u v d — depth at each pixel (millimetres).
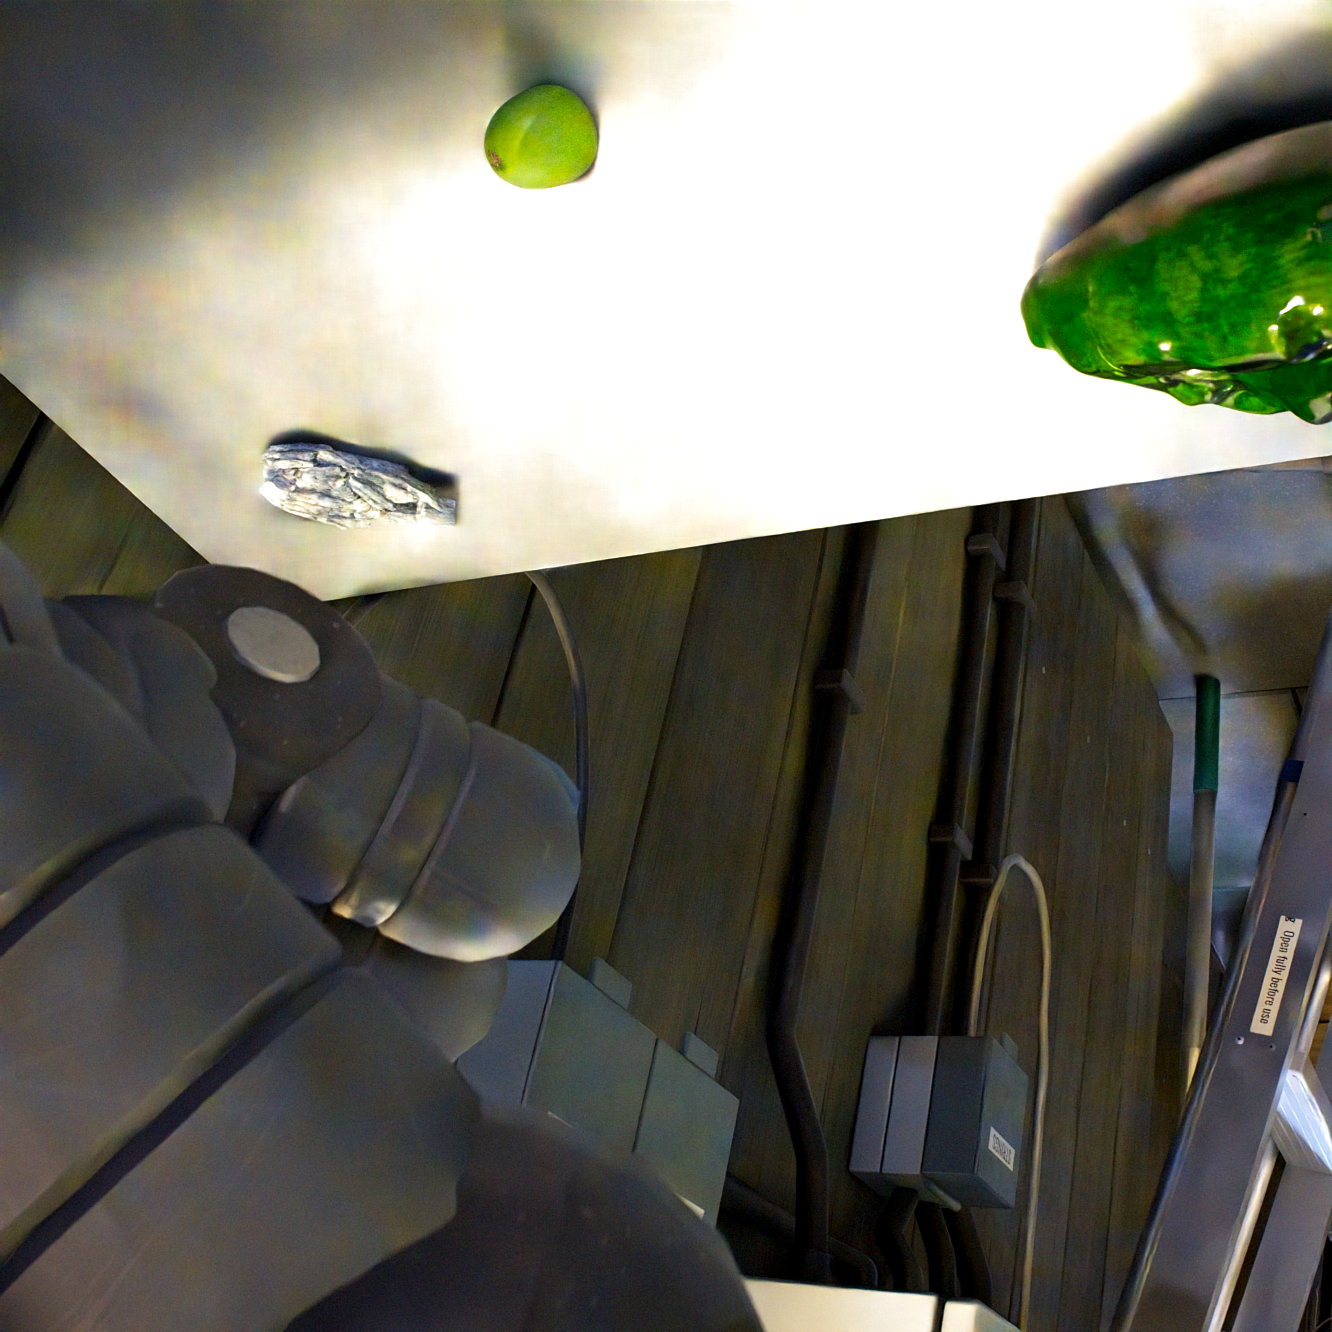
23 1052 62
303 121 451
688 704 1013
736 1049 1023
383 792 130
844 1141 1149
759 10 390
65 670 76
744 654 1087
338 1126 65
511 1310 62
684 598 1022
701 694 1029
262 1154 63
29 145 479
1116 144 402
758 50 401
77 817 66
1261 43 367
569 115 411
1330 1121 1524
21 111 467
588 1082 700
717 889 1022
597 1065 707
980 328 467
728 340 493
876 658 1286
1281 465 1247
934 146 415
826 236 449
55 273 529
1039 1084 1381
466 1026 153
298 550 645
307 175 469
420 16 412
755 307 479
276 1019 66
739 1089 1021
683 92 417
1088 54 381
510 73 422
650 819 959
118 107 459
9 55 449
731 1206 955
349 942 148
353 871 132
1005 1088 1164
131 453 611
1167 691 2199
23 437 593
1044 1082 1380
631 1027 735
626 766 942
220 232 497
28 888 64
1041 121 401
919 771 1343
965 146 413
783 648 1140
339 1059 67
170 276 519
